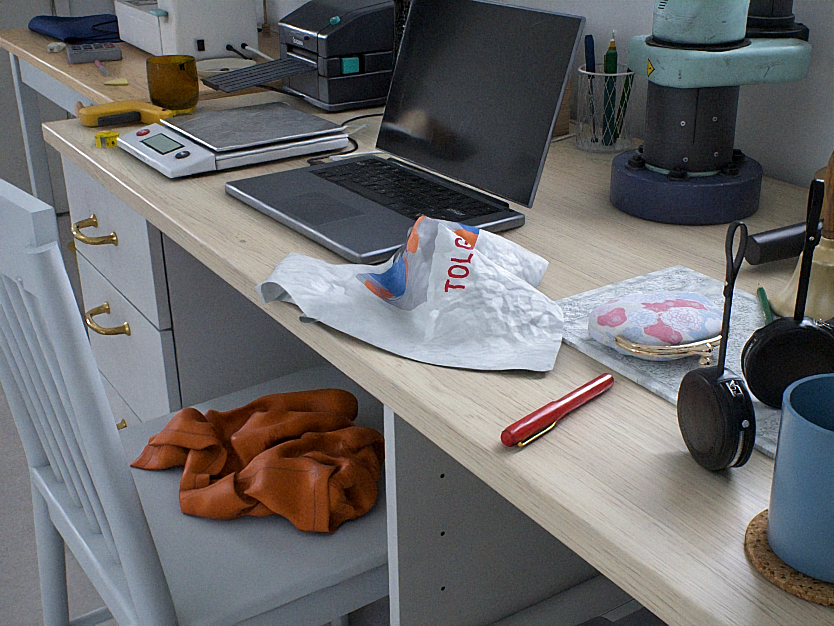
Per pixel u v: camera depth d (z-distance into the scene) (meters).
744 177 1.175
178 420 1.254
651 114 1.191
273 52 2.140
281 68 1.698
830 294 0.912
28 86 2.479
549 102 1.154
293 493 1.150
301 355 1.578
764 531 0.643
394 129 1.375
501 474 0.735
